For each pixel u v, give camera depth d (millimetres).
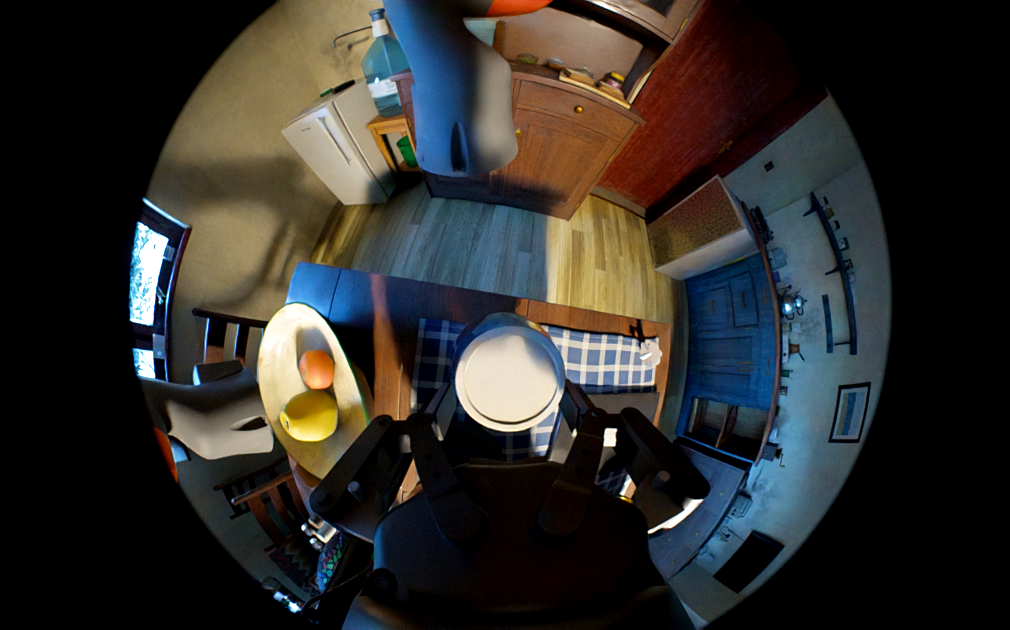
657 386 263
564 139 586
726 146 384
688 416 941
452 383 99
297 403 110
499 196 1050
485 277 1030
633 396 241
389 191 980
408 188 1085
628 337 270
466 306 245
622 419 65
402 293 235
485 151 253
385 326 222
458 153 253
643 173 1025
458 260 1028
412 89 171
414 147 657
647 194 1219
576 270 1124
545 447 216
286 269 611
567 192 922
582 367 249
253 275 357
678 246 967
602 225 1247
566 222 1194
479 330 103
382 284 232
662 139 671
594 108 400
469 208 1109
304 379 135
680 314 1225
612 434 64
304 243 728
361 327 214
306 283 205
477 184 962
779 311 382
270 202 357
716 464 454
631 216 1341
